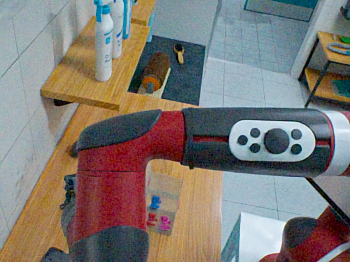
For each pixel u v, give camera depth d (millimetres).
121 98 1019
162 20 2390
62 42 1100
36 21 887
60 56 1106
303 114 448
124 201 404
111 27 970
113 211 399
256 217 1244
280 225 1236
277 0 4703
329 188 805
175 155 427
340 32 3336
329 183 802
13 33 783
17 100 867
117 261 389
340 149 439
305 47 3473
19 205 1009
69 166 1247
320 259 747
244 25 4468
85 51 1167
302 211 2426
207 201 1236
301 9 4759
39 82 981
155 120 415
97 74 1045
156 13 2361
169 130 414
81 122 1419
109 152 403
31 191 1082
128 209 407
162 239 1100
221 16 4552
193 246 1100
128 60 1170
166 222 1139
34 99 970
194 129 415
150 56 2134
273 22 4687
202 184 1288
